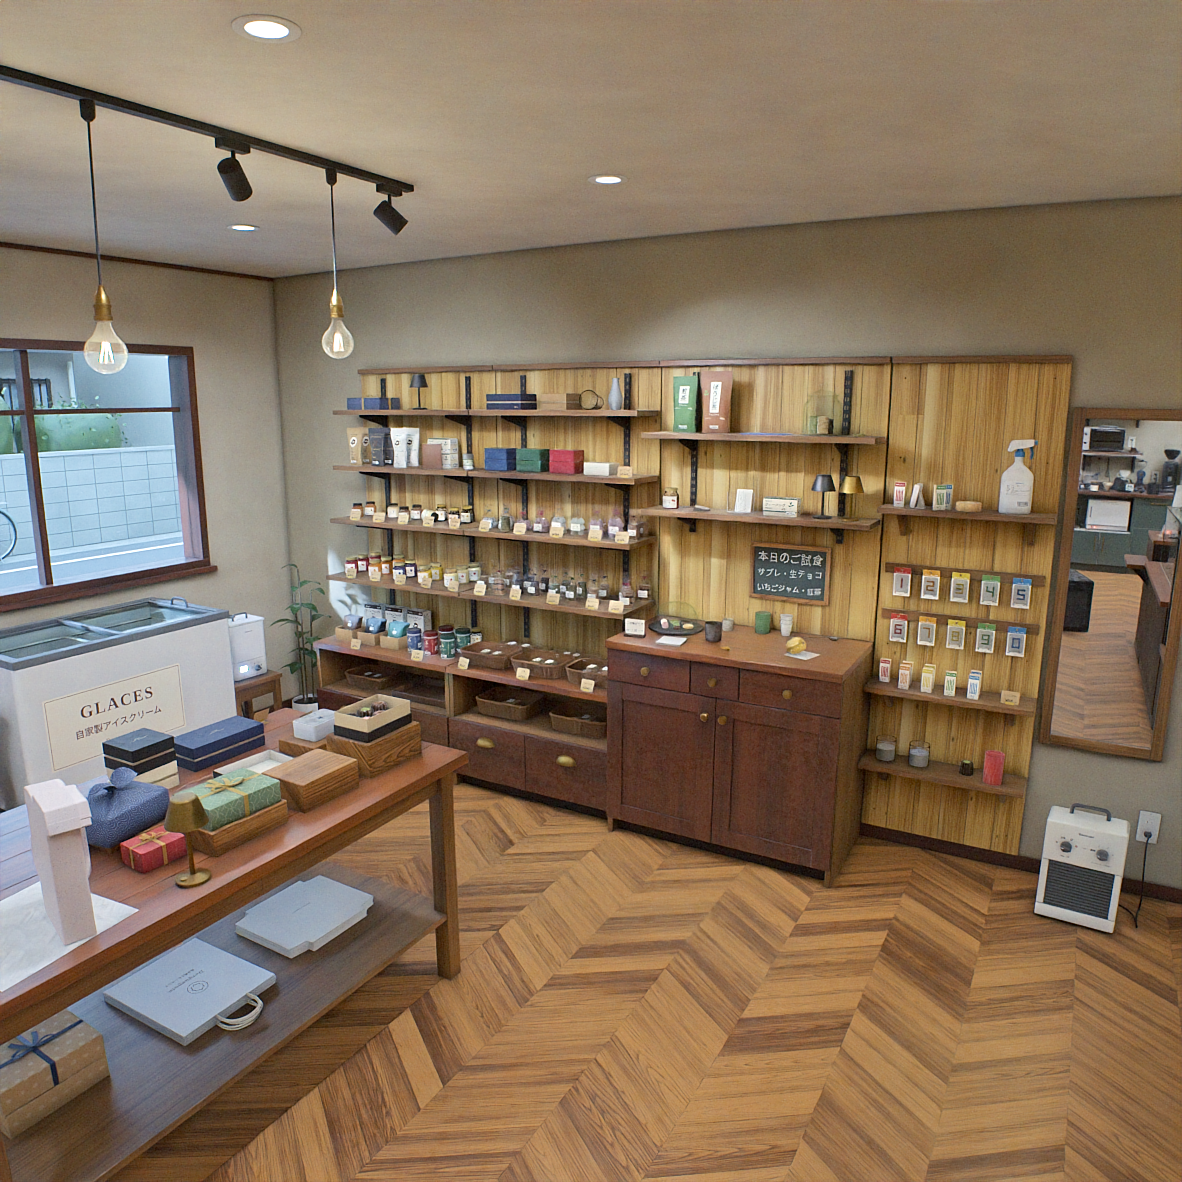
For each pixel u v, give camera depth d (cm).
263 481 492.6
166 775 237.3
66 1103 191.4
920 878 336.0
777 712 325.5
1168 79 177.8
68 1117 187.4
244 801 208.7
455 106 205.1
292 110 205.7
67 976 159.5
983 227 307.3
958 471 325.2
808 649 341.4
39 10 146.7
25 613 383.3
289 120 213.1
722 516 353.2
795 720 322.5
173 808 185.6
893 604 346.1
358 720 246.7
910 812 357.6
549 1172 204.3
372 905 275.6
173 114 205.0
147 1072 202.2
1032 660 324.1
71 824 160.8
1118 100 192.2
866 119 212.5
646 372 379.6
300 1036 249.6
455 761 261.0
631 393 384.9
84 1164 175.1
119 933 171.3
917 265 320.6
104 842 199.8
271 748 267.6
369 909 273.4
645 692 352.0
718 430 356.5
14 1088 180.6
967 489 324.8
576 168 261.4
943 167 254.3
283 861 205.0
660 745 353.9
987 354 314.5
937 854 354.1
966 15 152.4
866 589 349.8
